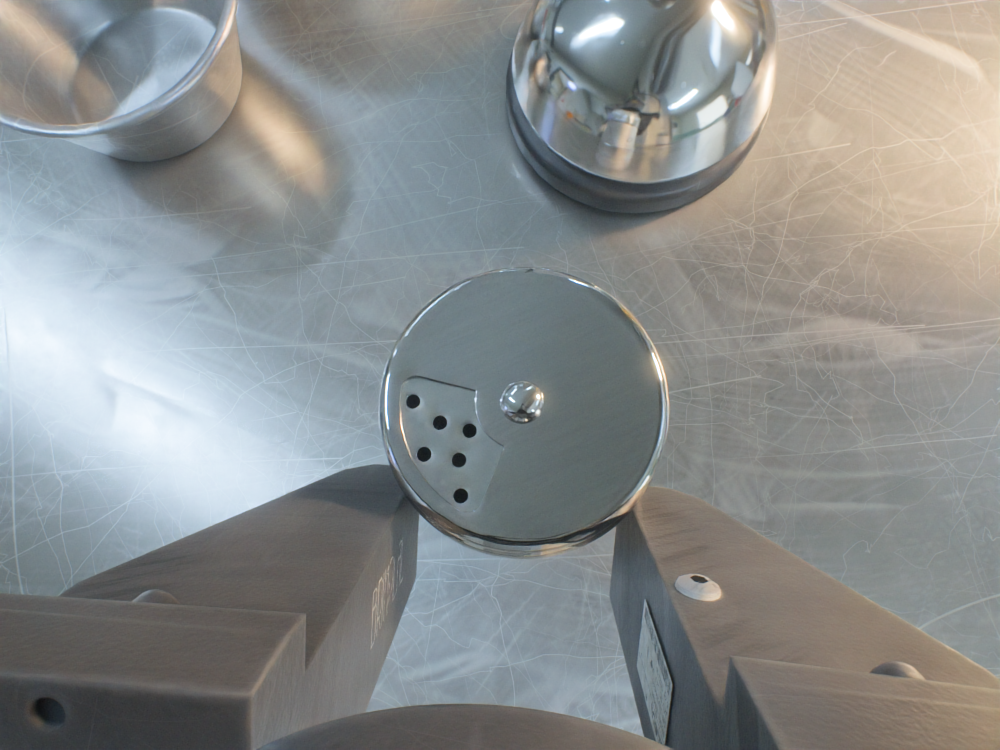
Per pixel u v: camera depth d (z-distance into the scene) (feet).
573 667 0.607
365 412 0.666
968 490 0.622
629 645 0.367
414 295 0.689
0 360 0.697
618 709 0.598
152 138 0.662
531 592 0.622
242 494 0.655
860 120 0.704
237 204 0.721
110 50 0.758
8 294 0.713
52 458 0.673
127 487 0.663
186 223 0.720
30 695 0.176
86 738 0.177
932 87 0.707
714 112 0.585
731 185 0.696
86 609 0.210
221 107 0.704
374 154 0.725
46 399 0.686
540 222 0.699
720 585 0.299
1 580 0.650
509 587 0.624
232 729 0.173
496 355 0.360
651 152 0.604
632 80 0.571
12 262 0.720
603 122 0.593
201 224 0.718
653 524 0.367
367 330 0.684
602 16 0.570
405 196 0.713
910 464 0.629
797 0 0.737
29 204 0.734
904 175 0.689
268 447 0.664
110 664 0.181
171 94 0.603
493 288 0.367
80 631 0.196
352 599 0.275
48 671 0.177
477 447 0.353
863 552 0.615
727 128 0.603
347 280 0.697
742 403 0.649
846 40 0.724
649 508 0.393
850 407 0.643
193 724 0.174
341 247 0.705
